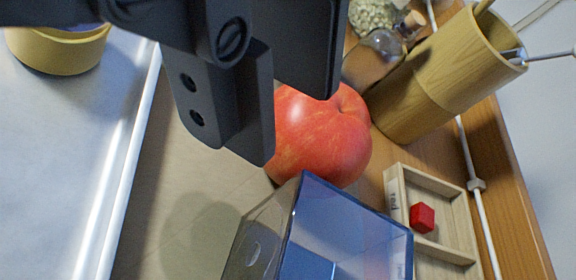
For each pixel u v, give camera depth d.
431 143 0.430
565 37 0.495
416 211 0.342
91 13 0.064
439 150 0.432
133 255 0.222
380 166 0.368
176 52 0.091
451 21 0.334
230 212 0.266
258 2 0.123
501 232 0.381
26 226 0.202
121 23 0.065
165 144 0.265
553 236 0.428
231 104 0.101
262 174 0.294
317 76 0.127
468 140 0.449
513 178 0.388
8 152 0.214
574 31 0.487
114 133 0.249
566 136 0.464
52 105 0.238
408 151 0.402
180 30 0.076
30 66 0.237
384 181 0.357
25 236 0.200
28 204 0.207
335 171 0.250
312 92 0.134
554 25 0.512
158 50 0.276
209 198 0.263
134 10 0.063
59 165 0.224
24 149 0.218
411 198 0.362
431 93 0.345
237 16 0.079
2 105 0.223
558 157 0.460
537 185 0.464
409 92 0.358
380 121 0.387
